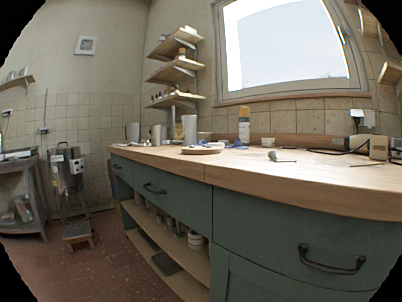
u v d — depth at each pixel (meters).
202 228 0.432
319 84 0.645
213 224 0.397
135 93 2.061
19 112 0.951
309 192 0.203
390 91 0.321
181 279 0.821
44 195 1.286
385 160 0.273
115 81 1.837
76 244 1.085
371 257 0.120
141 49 2.002
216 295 0.421
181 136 1.230
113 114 1.887
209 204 0.401
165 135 1.273
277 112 0.817
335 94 0.551
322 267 0.164
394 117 0.334
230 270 0.366
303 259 0.196
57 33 1.052
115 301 0.621
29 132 1.111
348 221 0.171
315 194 0.196
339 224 0.183
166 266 0.931
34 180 1.188
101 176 1.843
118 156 1.023
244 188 0.289
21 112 0.977
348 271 0.129
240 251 0.338
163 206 0.590
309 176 0.221
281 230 0.263
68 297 0.468
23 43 0.596
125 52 1.848
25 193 1.072
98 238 1.271
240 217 0.333
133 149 0.761
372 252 0.122
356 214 0.146
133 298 0.687
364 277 0.115
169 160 0.468
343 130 0.569
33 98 1.083
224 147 0.723
